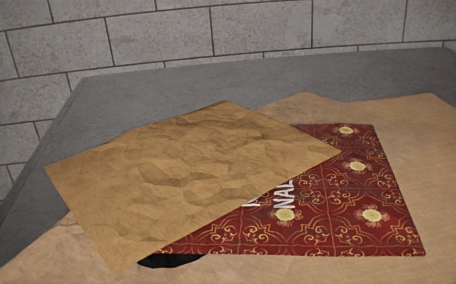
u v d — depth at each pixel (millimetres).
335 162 392
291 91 569
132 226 327
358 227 313
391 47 815
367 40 803
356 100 531
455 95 529
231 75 638
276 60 688
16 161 874
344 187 357
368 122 465
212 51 788
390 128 449
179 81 631
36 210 369
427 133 437
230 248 300
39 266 304
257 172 383
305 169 382
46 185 404
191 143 439
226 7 745
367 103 512
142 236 316
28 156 870
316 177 372
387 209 329
